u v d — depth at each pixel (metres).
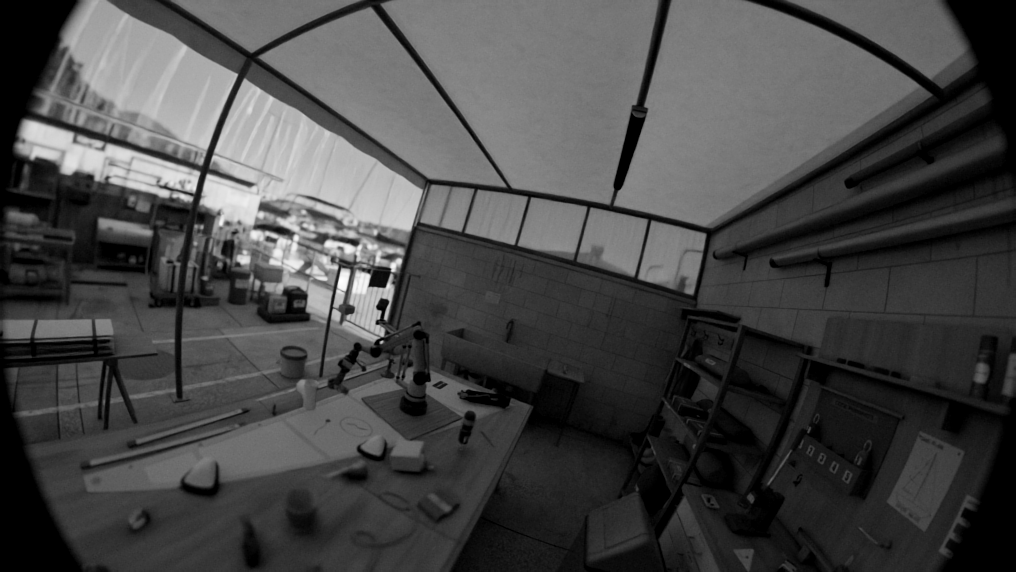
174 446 0.529
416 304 4.117
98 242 1.836
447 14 1.073
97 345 0.650
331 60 1.462
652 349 3.284
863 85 0.580
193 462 0.531
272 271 4.069
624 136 1.877
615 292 3.434
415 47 1.352
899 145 0.605
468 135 2.466
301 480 0.729
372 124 2.455
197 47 0.938
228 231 4.489
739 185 1.894
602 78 1.339
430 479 0.998
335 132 2.390
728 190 2.042
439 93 1.758
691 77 1.101
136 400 1.047
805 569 0.530
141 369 1.303
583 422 3.449
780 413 1.245
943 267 0.407
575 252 3.611
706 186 2.119
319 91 1.882
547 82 1.482
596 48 1.132
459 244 3.982
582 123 1.838
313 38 1.233
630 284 3.377
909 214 0.584
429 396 1.693
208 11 0.795
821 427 0.880
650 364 3.280
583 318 3.519
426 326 4.060
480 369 3.159
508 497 1.930
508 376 3.073
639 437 3.022
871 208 0.769
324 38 1.242
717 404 1.283
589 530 1.044
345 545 0.574
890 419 0.520
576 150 2.259
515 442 1.473
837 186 1.092
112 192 2.050
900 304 0.612
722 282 2.593
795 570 0.542
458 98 1.865
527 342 3.682
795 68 0.739
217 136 1.317
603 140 2.002
